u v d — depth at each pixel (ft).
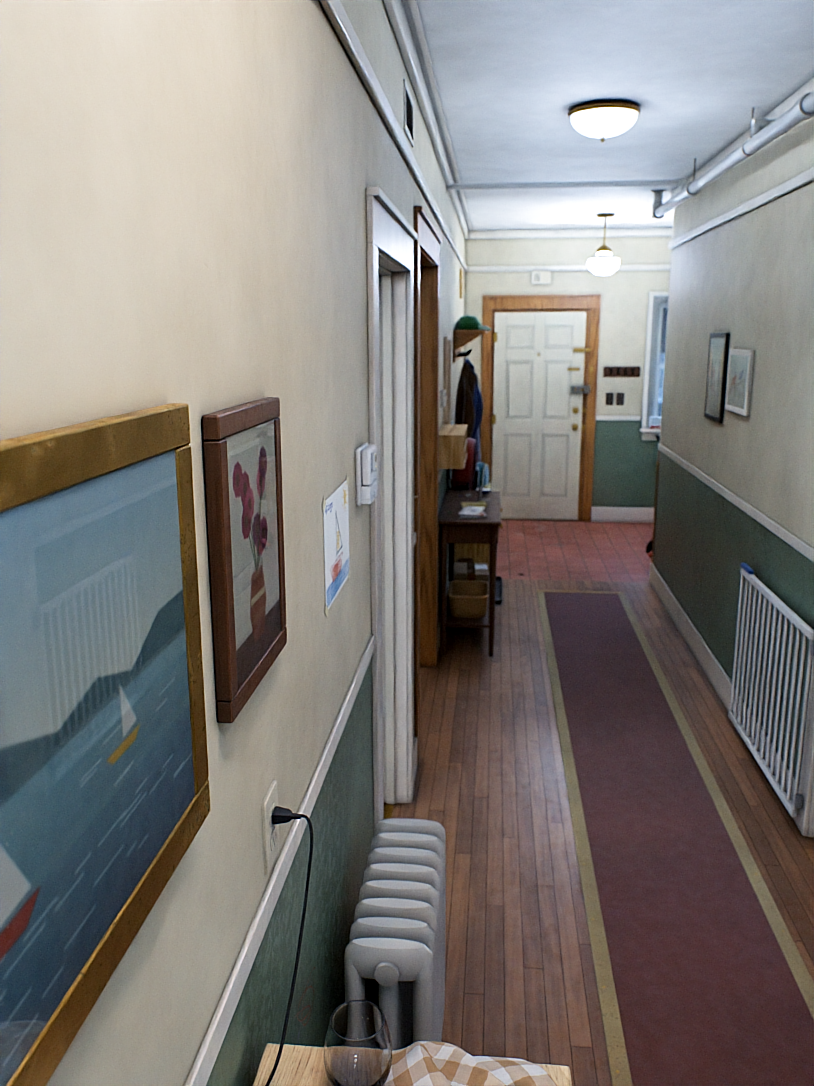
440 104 11.998
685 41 9.533
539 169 17.024
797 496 11.408
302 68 4.669
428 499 15.641
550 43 9.587
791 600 11.558
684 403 18.347
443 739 13.418
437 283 14.822
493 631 16.748
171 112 2.828
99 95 2.319
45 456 1.940
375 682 7.885
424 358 15.102
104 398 2.384
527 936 9.041
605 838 10.756
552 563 23.596
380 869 6.499
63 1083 2.228
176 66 2.863
